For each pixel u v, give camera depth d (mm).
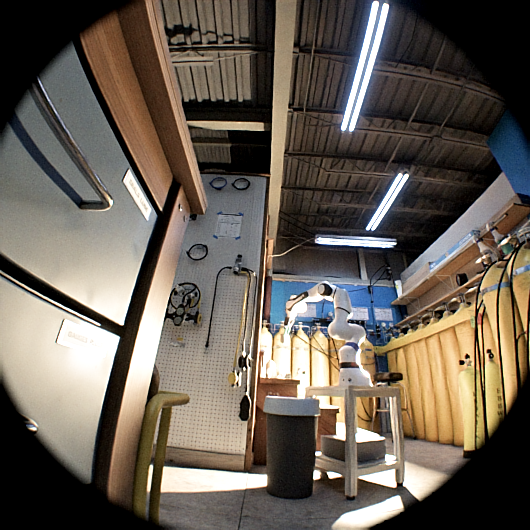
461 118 2567
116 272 327
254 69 2346
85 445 253
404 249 4771
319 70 2341
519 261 1233
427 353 2622
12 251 173
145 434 388
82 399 258
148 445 383
